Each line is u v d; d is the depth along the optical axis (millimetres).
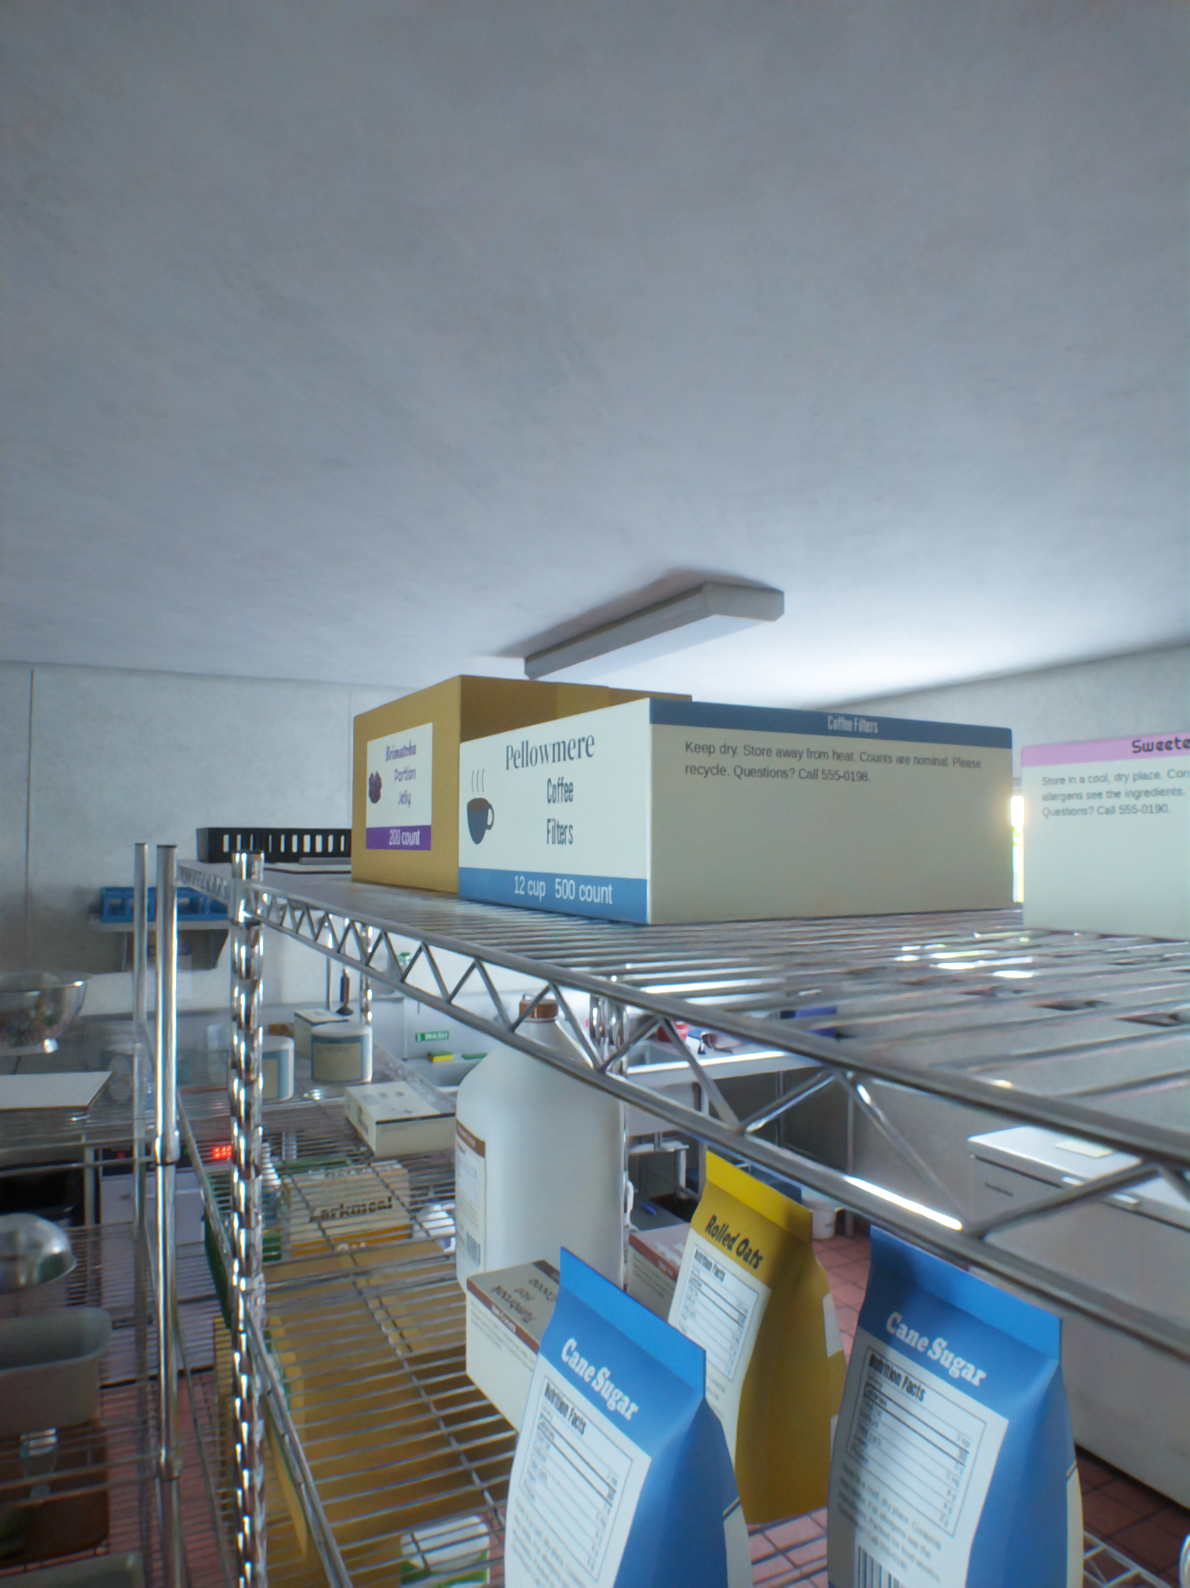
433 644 3417
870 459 1739
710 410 1547
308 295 1209
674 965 328
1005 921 504
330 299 1219
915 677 4053
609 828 515
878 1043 203
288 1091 1721
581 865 542
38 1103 1389
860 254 1118
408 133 921
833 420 1578
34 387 1441
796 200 1022
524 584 2617
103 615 2949
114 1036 1917
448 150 946
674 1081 4155
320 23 784
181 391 1468
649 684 4278
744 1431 636
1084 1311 145
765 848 513
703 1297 707
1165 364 1357
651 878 481
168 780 3933
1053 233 1065
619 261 1140
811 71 838
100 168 958
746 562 2400
